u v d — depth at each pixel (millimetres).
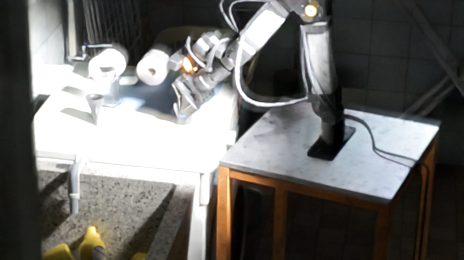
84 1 3815
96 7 3792
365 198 2747
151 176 2820
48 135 3052
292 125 3086
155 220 2834
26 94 1073
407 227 4269
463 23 4495
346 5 4565
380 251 2781
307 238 4194
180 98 3063
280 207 3365
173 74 3437
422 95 4646
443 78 4417
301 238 4194
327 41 2867
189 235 2796
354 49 4630
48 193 2872
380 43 4597
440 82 4424
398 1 4159
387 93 4674
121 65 3377
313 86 2777
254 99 4807
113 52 3381
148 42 4723
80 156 2869
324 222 4301
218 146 3066
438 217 4338
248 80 3894
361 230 4248
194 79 3053
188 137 3044
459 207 4408
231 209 2967
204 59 3010
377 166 2868
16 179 1065
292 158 2907
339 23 4600
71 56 3677
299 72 4640
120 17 4408
